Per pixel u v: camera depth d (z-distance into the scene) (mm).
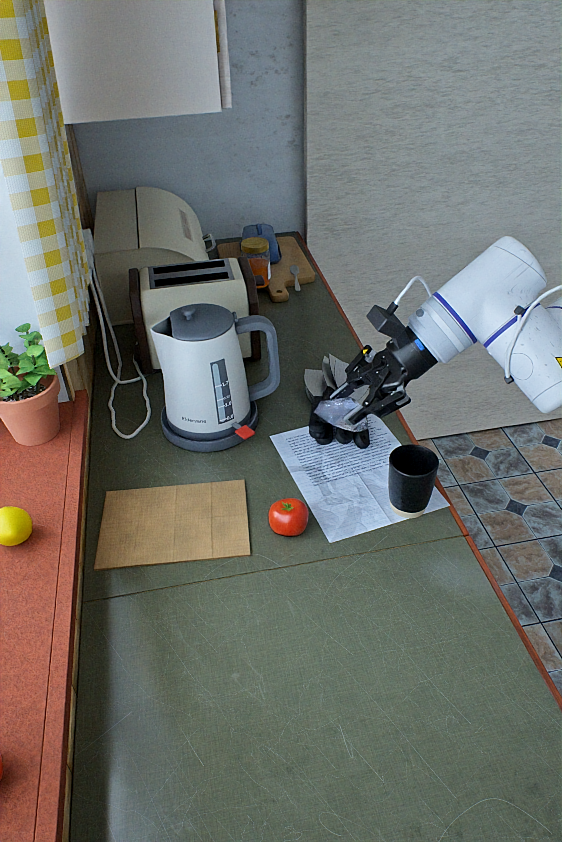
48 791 624
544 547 2143
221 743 776
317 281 1723
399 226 1999
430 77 1752
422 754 760
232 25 1632
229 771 751
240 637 888
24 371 971
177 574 976
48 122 733
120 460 1182
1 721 679
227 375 1131
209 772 750
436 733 778
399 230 2008
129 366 1426
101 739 784
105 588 959
